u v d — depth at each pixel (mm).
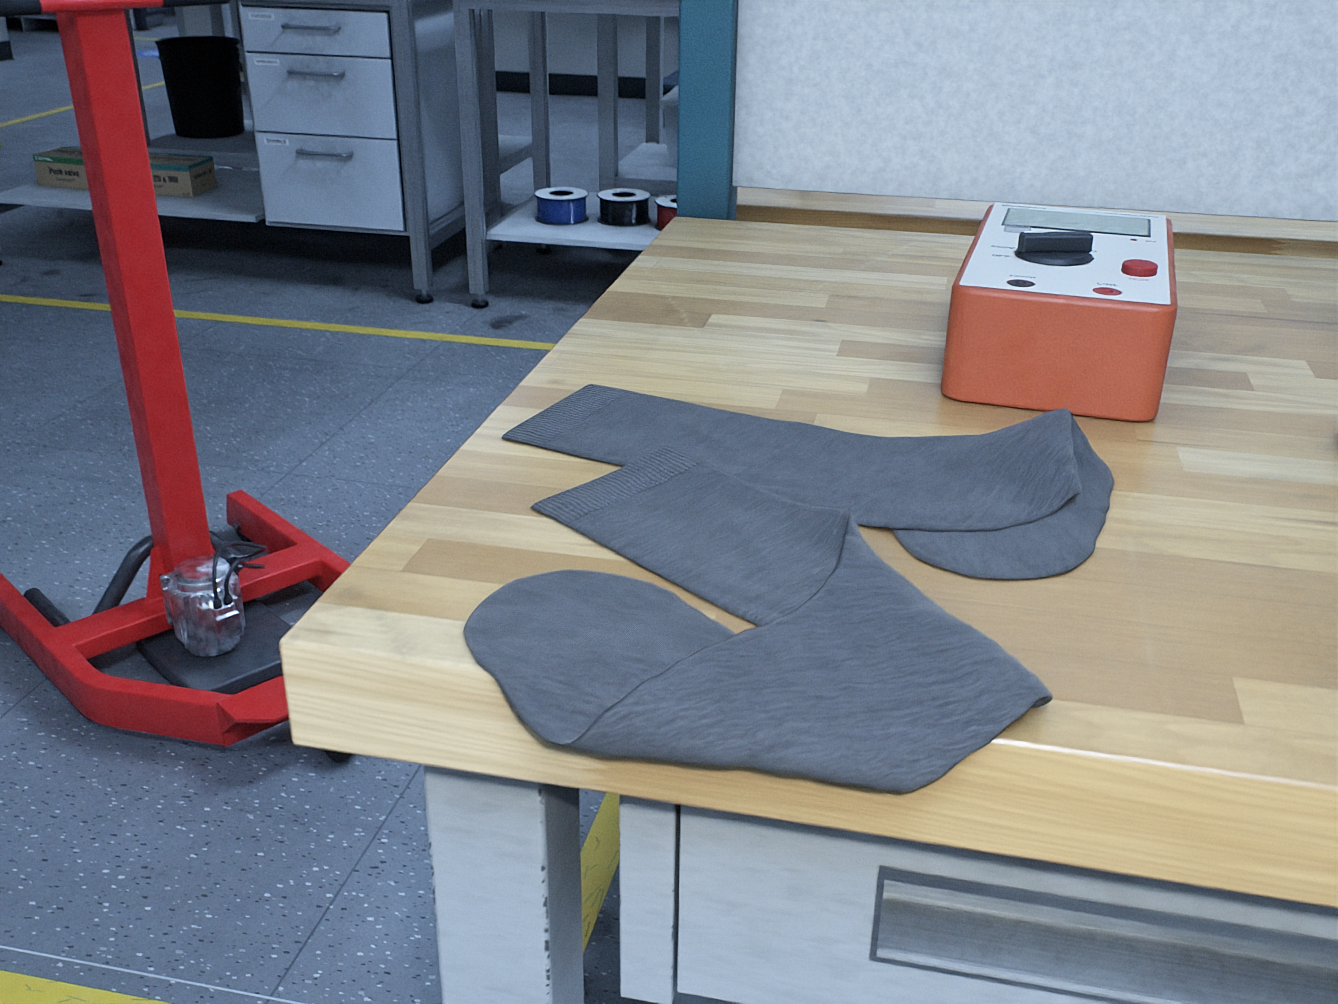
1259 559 515
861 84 946
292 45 3397
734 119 977
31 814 1693
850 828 434
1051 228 738
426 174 3624
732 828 498
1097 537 530
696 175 986
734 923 518
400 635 458
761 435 614
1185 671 443
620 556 512
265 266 3931
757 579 491
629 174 4100
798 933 512
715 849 504
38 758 1797
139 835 1658
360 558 508
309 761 1795
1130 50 898
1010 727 413
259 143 3533
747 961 524
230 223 4378
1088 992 493
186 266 3921
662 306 797
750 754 406
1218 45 885
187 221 4394
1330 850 398
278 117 3489
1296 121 894
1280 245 959
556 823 535
